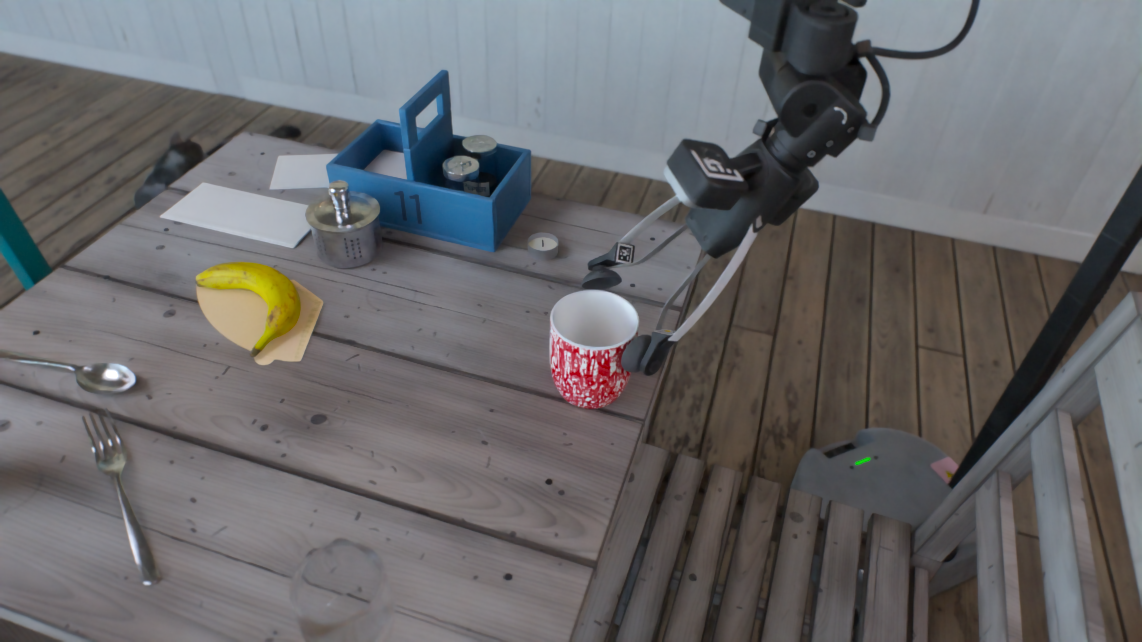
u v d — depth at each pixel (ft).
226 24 8.697
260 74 9.002
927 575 3.309
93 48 9.468
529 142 8.489
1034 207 7.327
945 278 7.244
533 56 7.851
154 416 2.413
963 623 4.688
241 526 2.138
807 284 7.089
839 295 6.986
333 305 2.839
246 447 2.339
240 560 2.062
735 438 5.690
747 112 7.564
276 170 3.481
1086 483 5.519
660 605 3.073
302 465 2.299
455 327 2.779
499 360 2.664
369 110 8.846
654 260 3.117
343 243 2.907
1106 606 4.811
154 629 1.914
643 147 8.142
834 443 5.219
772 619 3.053
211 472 2.267
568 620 1.977
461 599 2.007
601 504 2.242
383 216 3.164
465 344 2.716
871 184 7.661
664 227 3.293
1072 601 2.117
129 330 2.693
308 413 2.449
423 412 2.472
